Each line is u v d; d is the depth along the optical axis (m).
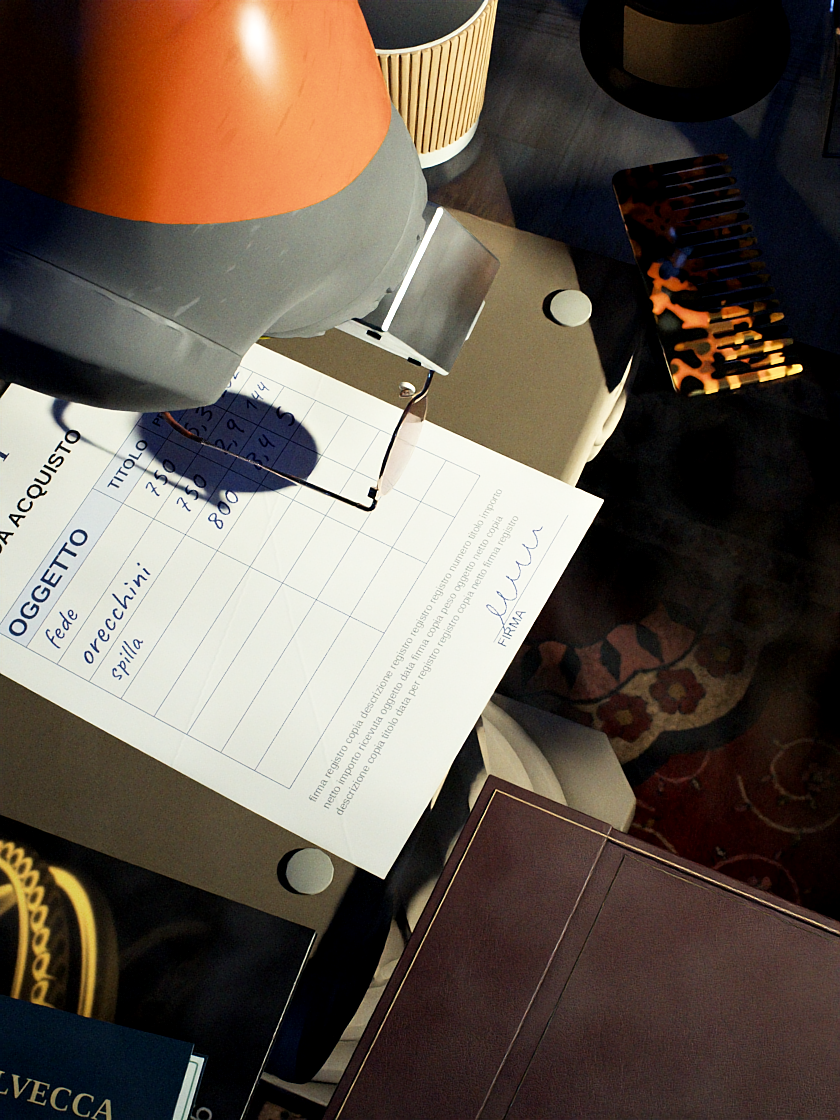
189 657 0.876
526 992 0.790
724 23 0.925
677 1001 0.785
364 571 0.889
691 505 1.731
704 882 0.807
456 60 0.902
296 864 0.845
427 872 1.266
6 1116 0.763
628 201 0.964
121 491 0.917
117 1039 0.770
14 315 0.541
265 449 0.921
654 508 1.732
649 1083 0.771
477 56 0.917
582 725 1.592
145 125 0.513
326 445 0.919
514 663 1.676
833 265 1.840
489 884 0.811
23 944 0.815
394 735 0.851
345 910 0.837
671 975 0.790
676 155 1.911
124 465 0.923
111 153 0.518
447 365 0.781
